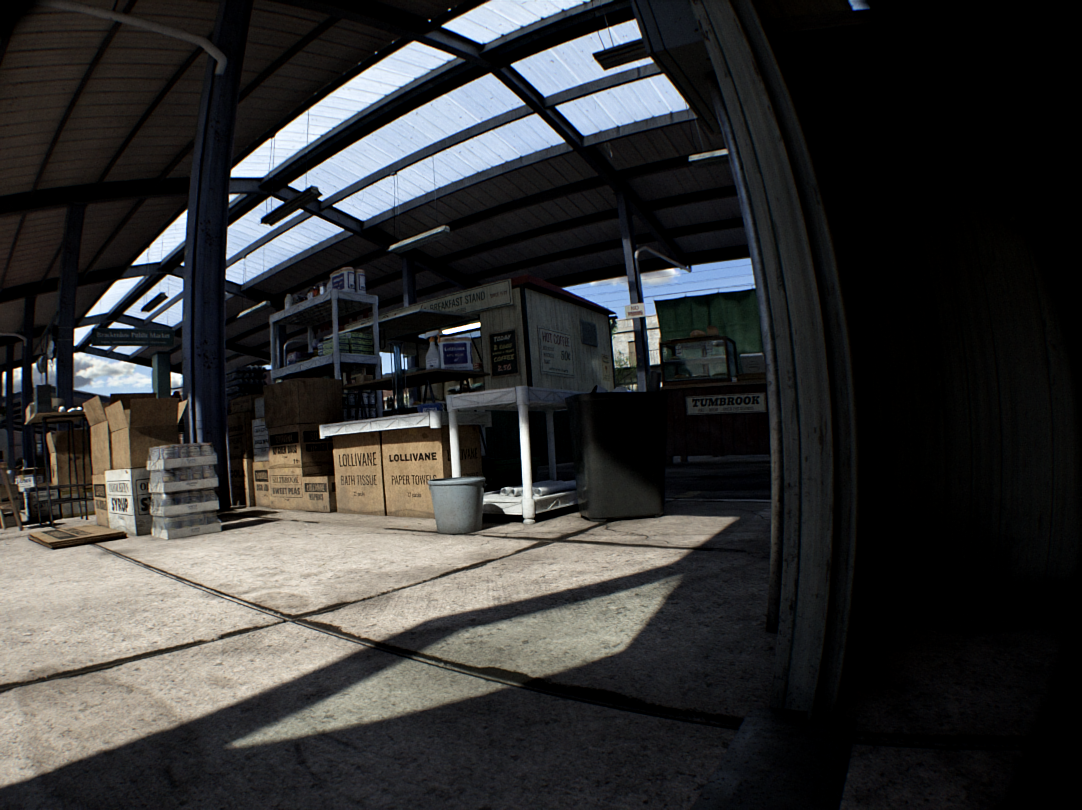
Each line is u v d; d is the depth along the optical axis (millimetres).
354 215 10839
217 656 899
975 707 418
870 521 948
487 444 7580
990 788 280
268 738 616
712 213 9150
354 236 11770
